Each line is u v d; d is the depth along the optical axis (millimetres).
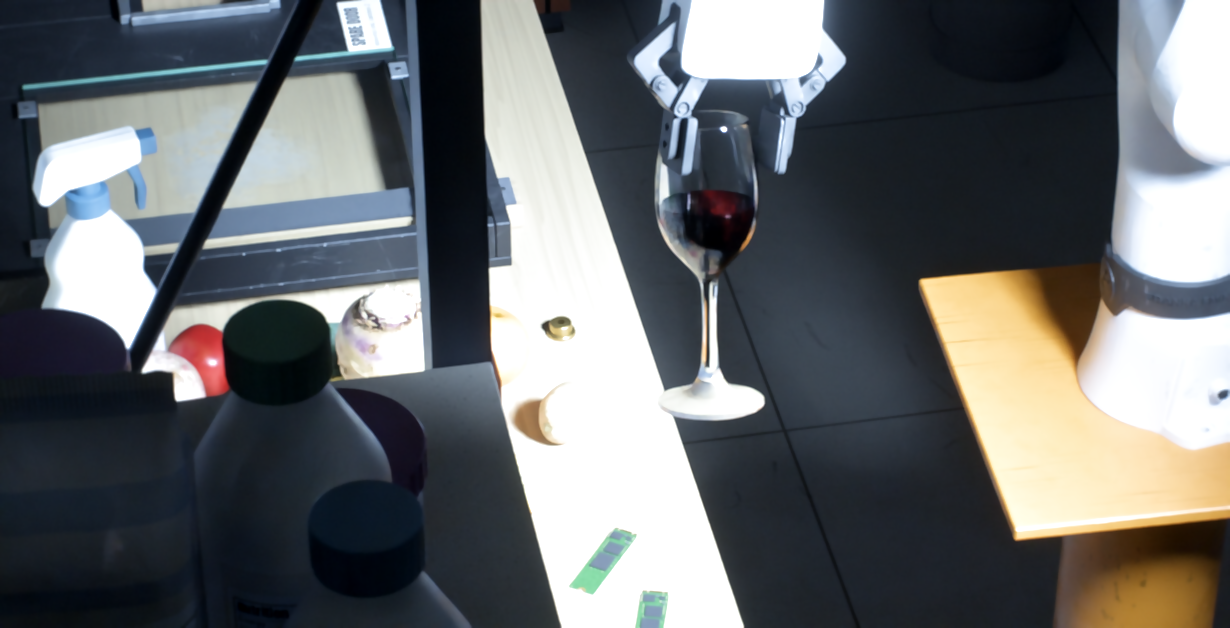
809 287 4345
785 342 4249
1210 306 2622
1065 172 4560
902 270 4375
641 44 2131
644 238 4433
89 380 1217
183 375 2582
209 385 2662
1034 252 4408
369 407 1529
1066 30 4758
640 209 4488
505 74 3098
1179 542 2759
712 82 4745
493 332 2672
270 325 1302
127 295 2609
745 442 4083
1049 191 4523
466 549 1593
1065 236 4438
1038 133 4638
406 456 1500
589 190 2944
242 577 1326
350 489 1221
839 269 4377
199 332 2665
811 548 3923
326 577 1207
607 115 4675
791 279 4359
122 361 1556
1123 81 2594
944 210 4487
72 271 2578
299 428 1306
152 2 3201
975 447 4076
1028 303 2822
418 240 1700
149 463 1228
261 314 1308
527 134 3016
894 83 4743
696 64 2128
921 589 3864
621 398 2703
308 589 1239
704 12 2116
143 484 1226
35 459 1224
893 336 4259
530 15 3182
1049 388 2727
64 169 2532
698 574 2528
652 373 2730
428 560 1586
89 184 2550
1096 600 2816
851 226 4457
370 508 1212
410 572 1209
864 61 4790
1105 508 2604
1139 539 2756
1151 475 2636
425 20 1582
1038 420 2693
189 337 2661
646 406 2694
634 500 2599
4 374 1548
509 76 3095
